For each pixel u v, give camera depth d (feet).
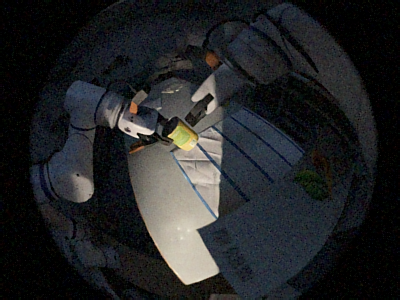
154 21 3.144
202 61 6.991
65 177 0.235
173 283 0.816
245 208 0.173
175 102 2.478
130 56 4.622
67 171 0.248
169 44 5.514
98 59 3.000
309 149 0.207
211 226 0.164
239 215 0.168
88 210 1.947
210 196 1.179
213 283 0.806
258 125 1.663
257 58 0.307
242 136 1.581
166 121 1.138
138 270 0.921
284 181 0.183
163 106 2.477
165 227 1.028
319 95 2.479
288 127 4.836
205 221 1.030
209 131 1.731
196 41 5.369
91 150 0.579
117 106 0.642
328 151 0.184
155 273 0.933
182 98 2.540
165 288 0.715
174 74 6.847
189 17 3.919
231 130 1.678
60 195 0.201
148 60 5.724
